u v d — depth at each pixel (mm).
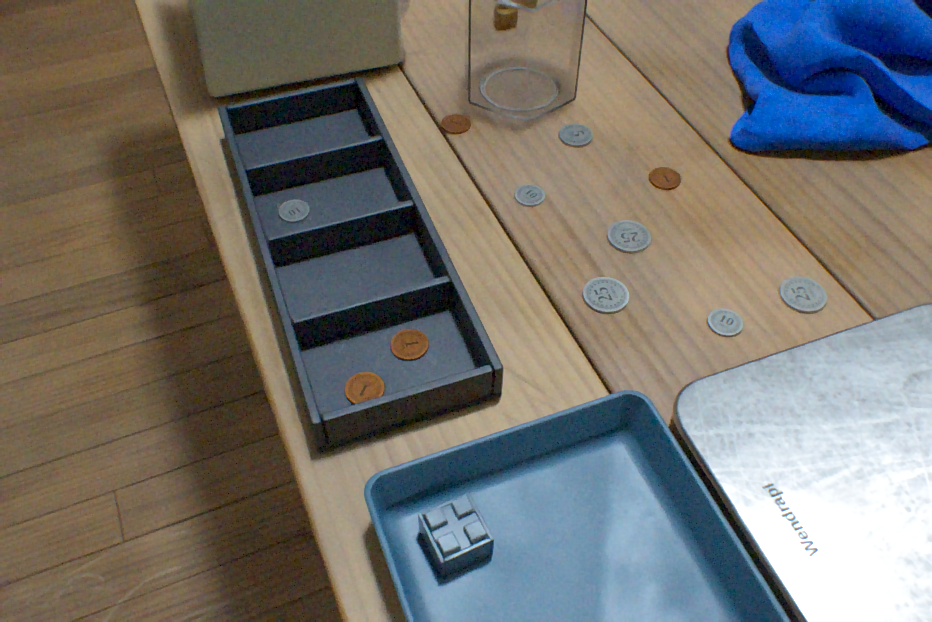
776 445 376
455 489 376
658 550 361
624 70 585
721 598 346
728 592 345
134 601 1105
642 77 580
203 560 1141
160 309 1418
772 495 360
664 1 641
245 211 496
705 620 342
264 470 1226
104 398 1305
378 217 463
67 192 1600
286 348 433
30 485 1212
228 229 487
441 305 442
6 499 1198
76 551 1149
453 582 352
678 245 479
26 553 1147
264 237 450
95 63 1862
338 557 362
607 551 360
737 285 460
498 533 366
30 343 1373
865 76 526
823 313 448
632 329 441
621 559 358
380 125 509
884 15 529
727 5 637
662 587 351
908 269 467
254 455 1242
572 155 528
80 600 1106
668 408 410
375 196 499
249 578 1124
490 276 464
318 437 384
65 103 1772
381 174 511
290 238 452
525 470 384
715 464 370
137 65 1858
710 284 461
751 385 396
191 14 592
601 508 373
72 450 1248
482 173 518
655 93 569
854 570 340
